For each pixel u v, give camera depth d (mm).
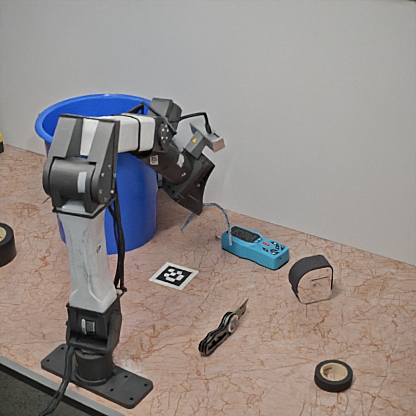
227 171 1817
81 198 1172
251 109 1712
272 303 1550
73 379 1347
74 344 1319
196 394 1329
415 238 1626
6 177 2018
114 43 1835
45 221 1827
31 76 2026
